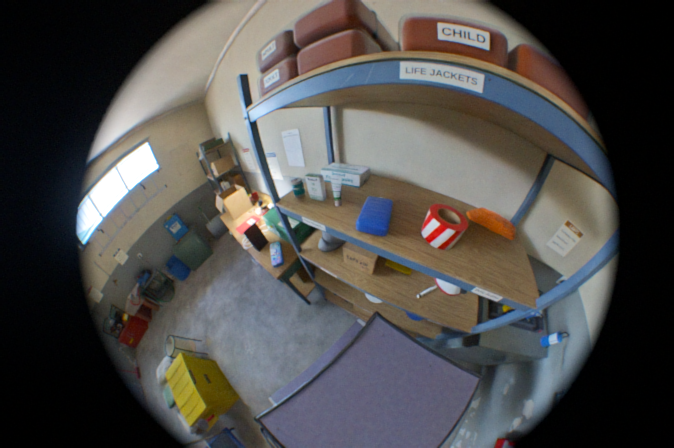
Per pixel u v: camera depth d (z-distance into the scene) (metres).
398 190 0.562
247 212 1.428
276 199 0.523
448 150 0.430
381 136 0.551
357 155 0.686
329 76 0.138
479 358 0.514
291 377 0.821
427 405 0.179
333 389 0.262
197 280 1.506
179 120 0.764
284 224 0.615
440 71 0.073
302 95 0.180
